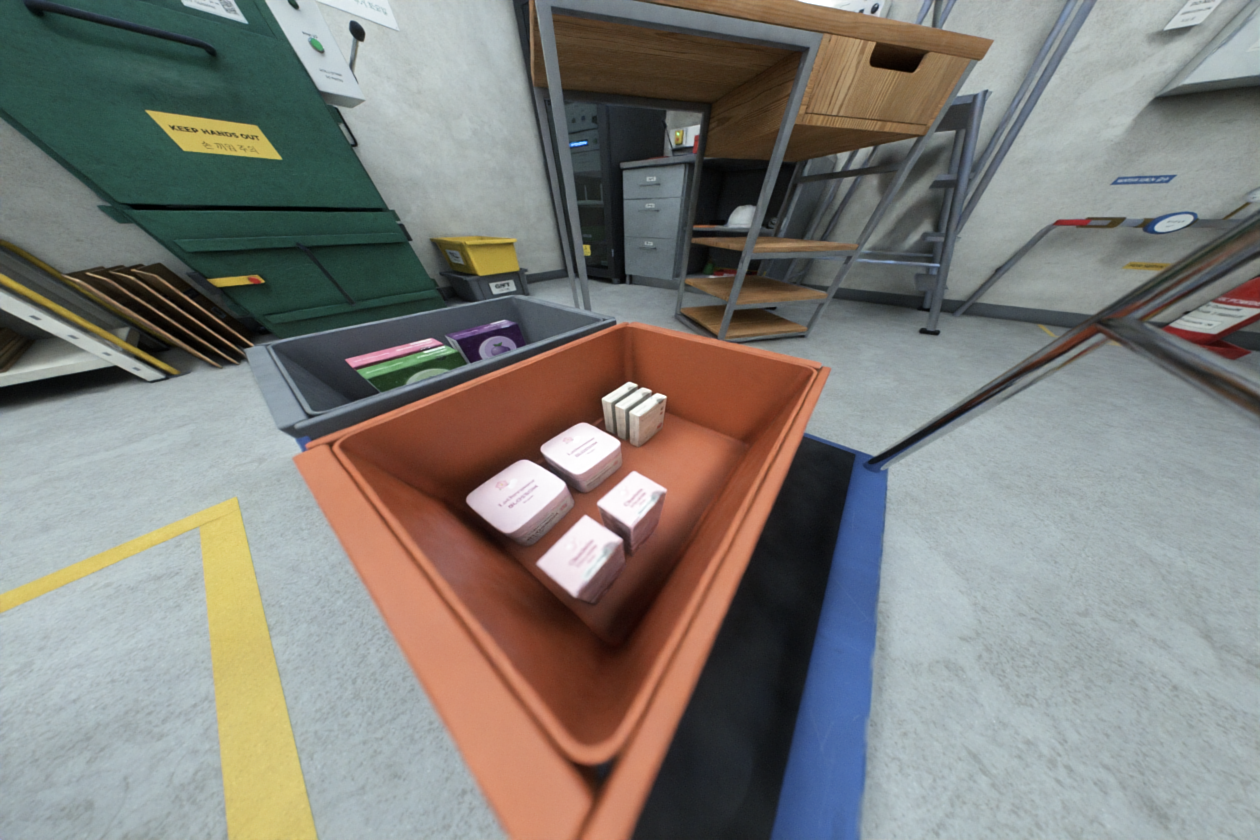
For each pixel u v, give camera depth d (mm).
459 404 288
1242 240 167
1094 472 601
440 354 431
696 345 401
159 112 704
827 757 202
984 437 696
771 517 360
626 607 273
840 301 1810
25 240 874
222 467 609
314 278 1047
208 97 739
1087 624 377
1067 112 1055
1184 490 562
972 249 1403
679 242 1788
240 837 247
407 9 1180
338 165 955
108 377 947
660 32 548
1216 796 265
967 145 943
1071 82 1017
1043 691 323
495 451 357
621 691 133
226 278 894
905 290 1650
